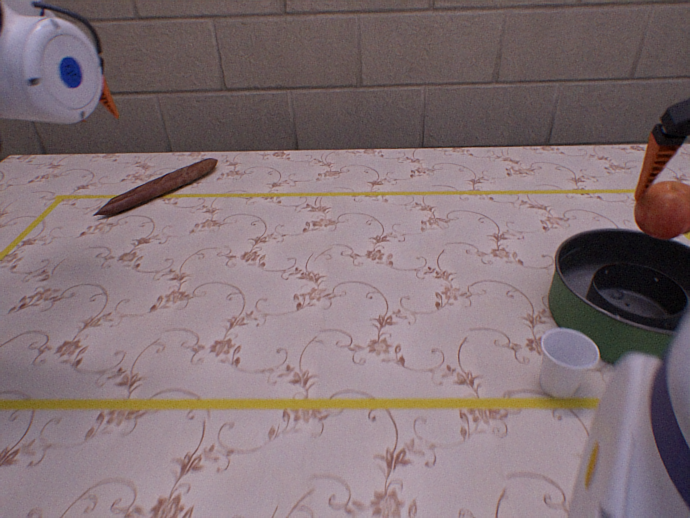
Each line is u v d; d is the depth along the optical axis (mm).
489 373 691
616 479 246
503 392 663
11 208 1117
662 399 225
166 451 604
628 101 1470
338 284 862
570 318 724
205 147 1542
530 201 1082
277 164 1272
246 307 818
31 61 445
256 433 621
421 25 1341
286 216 1057
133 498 557
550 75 1423
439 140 1537
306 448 602
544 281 854
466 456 588
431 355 721
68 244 989
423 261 911
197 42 1361
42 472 585
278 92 1444
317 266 907
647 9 1323
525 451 592
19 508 551
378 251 941
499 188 1135
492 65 1405
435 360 713
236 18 1329
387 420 632
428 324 774
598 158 1252
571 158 1256
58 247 981
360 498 550
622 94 1457
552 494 548
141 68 1400
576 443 598
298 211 1073
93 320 802
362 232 997
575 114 1492
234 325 784
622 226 990
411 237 977
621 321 648
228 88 1436
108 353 741
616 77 1428
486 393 663
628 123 1510
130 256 949
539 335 748
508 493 550
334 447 603
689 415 200
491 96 1457
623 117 1499
